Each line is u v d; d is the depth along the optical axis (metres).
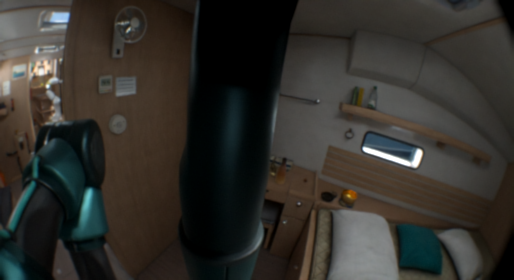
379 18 0.597
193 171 0.061
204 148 0.057
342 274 0.480
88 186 0.168
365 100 1.105
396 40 0.717
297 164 1.552
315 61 1.279
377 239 0.573
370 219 0.715
